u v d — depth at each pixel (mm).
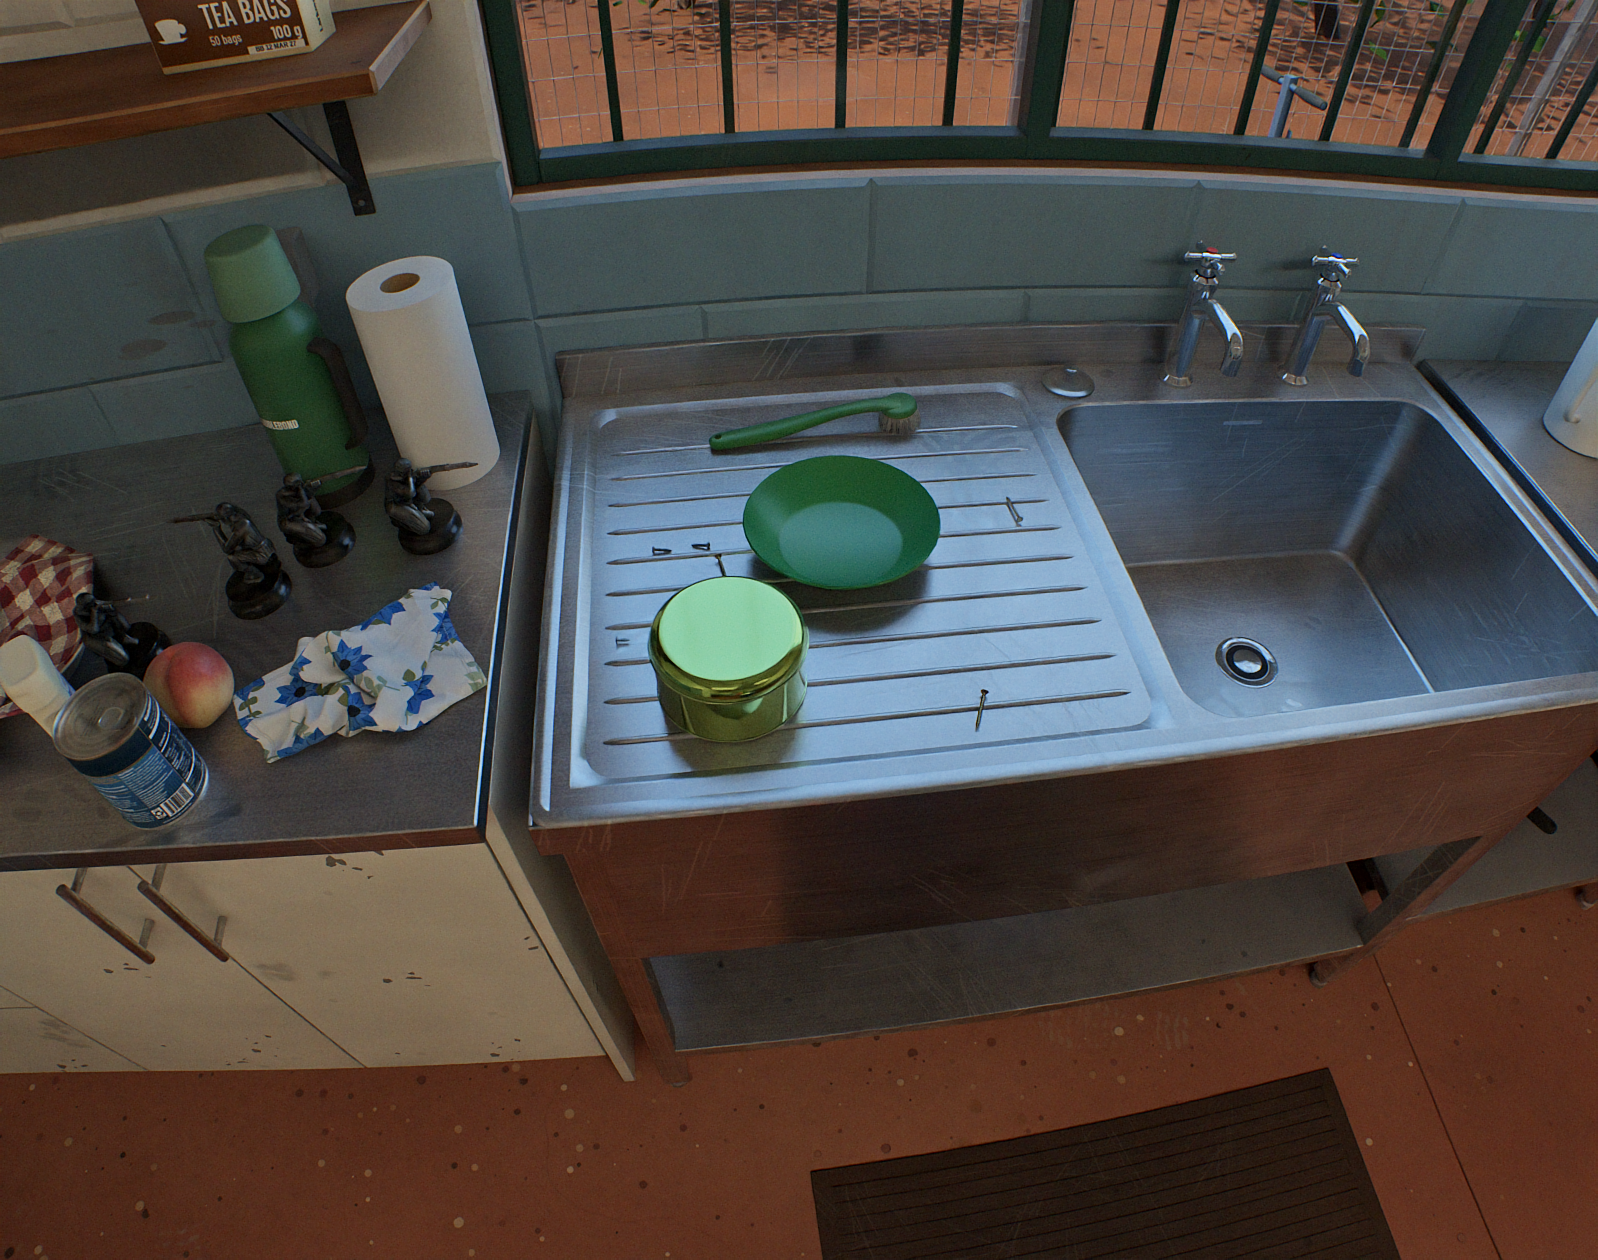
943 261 1089
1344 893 1463
